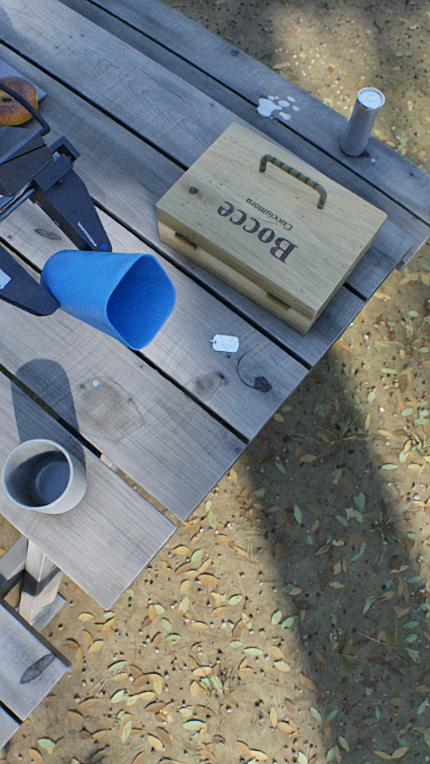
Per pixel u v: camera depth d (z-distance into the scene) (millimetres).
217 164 745
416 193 1218
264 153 755
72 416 724
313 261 710
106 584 667
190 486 707
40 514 686
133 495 700
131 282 440
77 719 1262
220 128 873
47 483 690
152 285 430
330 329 781
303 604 1369
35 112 413
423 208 1207
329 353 1567
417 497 1459
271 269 703
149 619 1339
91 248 432
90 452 713
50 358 746
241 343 767
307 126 1255
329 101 1837
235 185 737
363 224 731
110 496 698
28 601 1145
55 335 756
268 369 758
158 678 1300
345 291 800
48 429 718
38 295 410
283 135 1243
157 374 748
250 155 753
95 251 415
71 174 418
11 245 796
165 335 764
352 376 1553
